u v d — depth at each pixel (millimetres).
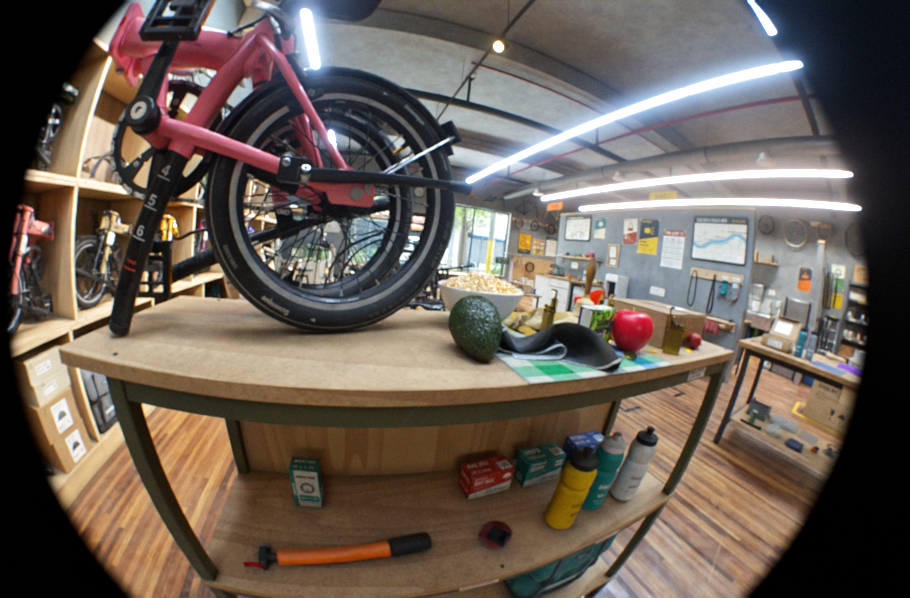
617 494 589
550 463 675
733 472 1163
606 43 2351
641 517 541
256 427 573
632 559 797
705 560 637
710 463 1329
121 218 1176
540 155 7029
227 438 1368
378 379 290
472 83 4050
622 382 364
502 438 752
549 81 3160
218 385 228
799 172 2043
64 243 623
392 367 325
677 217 3652
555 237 10973
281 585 313
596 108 3537
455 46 2725
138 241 239
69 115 478
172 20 134
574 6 1915
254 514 455
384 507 569
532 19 2305
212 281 2858
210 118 261
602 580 629
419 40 2649
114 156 221
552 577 539
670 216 3785
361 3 341
